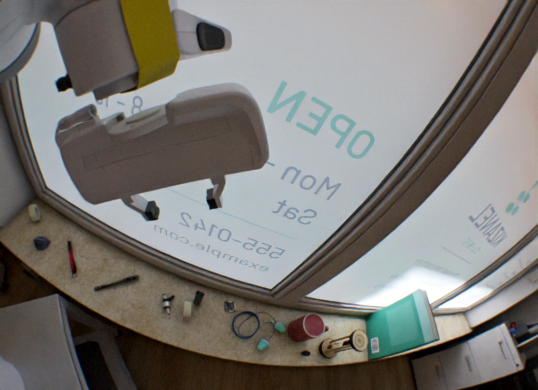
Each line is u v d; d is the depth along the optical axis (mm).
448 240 397
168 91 213
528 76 124
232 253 434
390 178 278
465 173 268
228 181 307
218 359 831
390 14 141
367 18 149
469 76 156
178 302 438
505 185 272
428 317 424
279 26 166
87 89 63
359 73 195
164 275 471
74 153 98
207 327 426
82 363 314
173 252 457
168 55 82
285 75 205
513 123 185
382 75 193
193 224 378
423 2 120
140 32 61
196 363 756
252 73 204
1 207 191
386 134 243
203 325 425
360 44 172
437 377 904
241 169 161
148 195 334
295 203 330
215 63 194
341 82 205
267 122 245
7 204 213
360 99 217
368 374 1058
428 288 602
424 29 142
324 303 591
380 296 605
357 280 509
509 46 100
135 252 439
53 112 202
